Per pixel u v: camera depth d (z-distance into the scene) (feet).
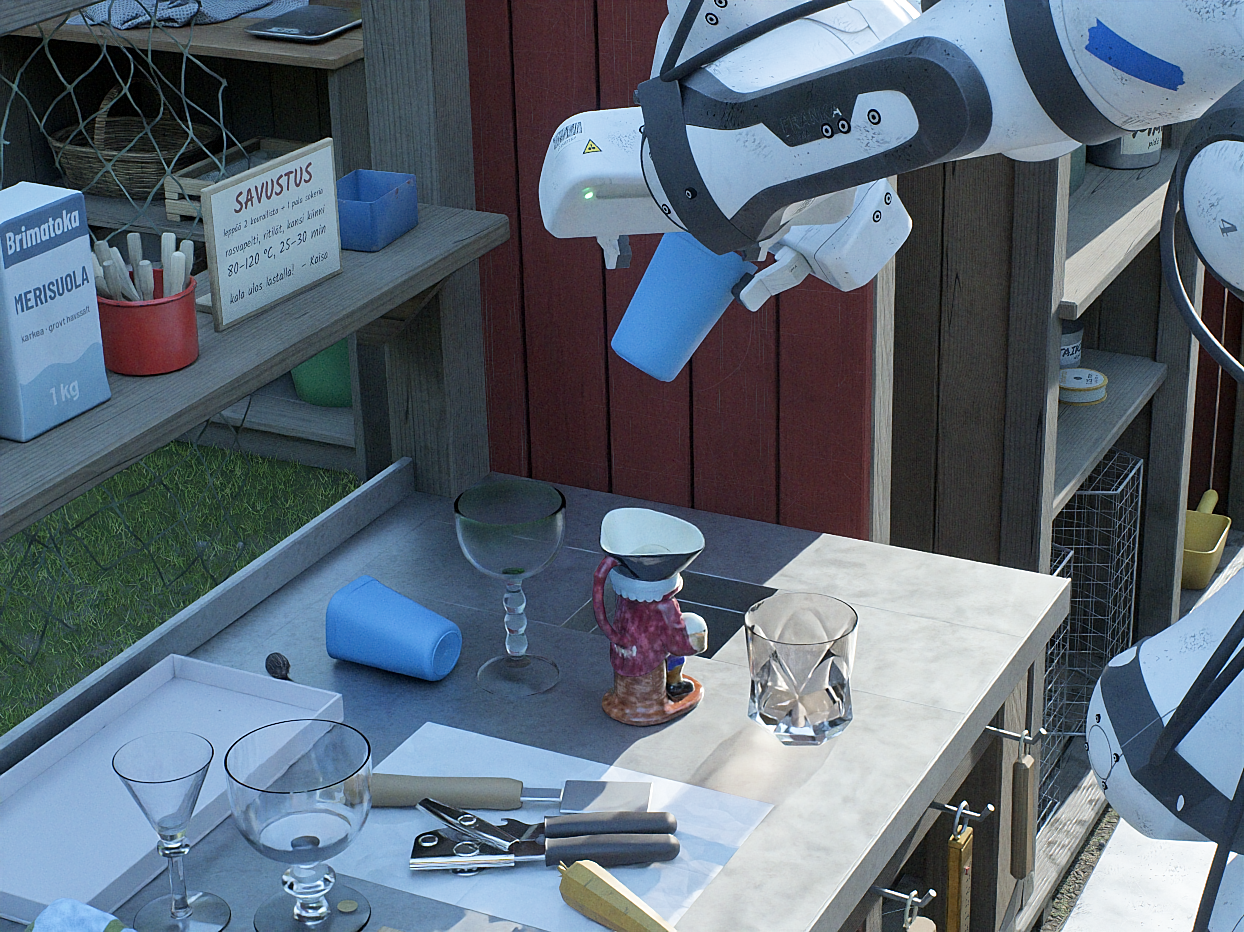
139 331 5.855
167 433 5.710
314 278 6.484
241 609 6.808
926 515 9.542
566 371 7.754
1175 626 3.931
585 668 6.488
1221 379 13.126
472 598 6.885
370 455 14.536
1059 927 10.203
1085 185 10.297
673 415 7.630
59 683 12.388
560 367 7.759
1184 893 5.479
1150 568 11.578
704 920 5.400
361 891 5.541
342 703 6.241
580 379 7.741
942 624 6.666
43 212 5.471
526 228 7.619
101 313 5.878
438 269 6.712
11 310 5.429
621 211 4.977
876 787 5.896
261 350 6.063
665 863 5.613
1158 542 11.508
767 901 5.462
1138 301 11.160
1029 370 9.043
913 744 6.079
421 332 7.336
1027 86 3.734
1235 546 13.044
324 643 6.658
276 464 14.894
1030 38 3.681
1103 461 11.280
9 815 5.856
